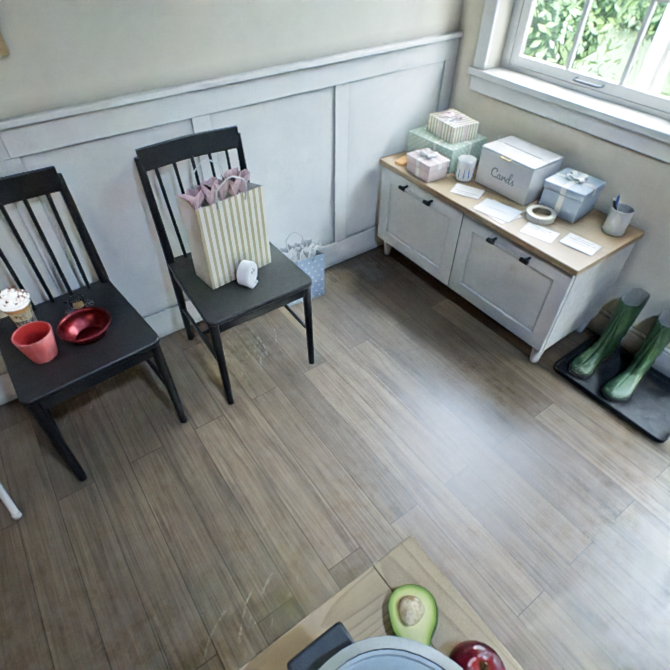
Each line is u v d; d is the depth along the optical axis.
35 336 1.490
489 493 1.667
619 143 1.825
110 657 1.314
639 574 1.480
